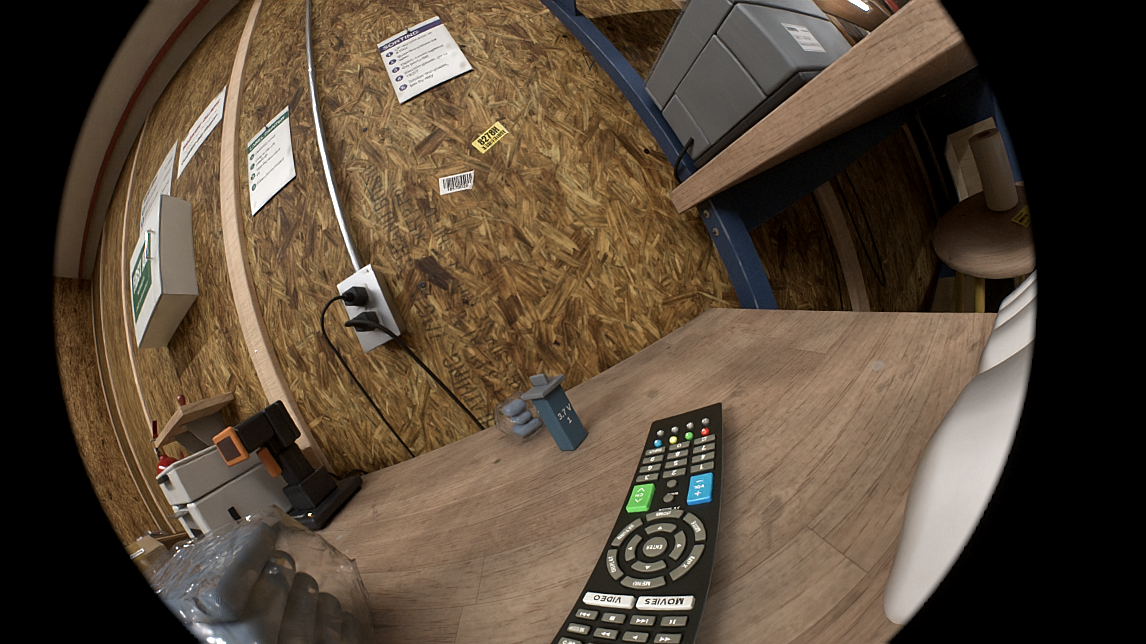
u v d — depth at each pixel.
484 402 0.440
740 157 0.245
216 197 0.427
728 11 0.156
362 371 0.435
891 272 0.483
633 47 0.468
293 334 0.431
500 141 0.452
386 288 0.428
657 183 0.459
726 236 0.361
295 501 0.242
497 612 0.090
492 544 0.151
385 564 0.147
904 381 0.074
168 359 0.403
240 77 0.417
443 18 0.457
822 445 0.094
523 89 0.457
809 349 0.170
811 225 0.471
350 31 0.450
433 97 0.451
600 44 0.372
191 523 0.099
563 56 0.462
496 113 0.454
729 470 0.125
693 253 0.458
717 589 0.062
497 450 0.307
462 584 0.117
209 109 0.426
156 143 0.407
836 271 0.440
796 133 0.166
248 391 0.421
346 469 0.427
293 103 0.441
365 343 0.392
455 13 0.459
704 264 0.458
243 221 0.431
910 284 0.490
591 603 0.072
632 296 0.452
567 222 0.452
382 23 0.453
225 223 0.410
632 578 0.076
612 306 0.451
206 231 0.424
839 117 0.119
